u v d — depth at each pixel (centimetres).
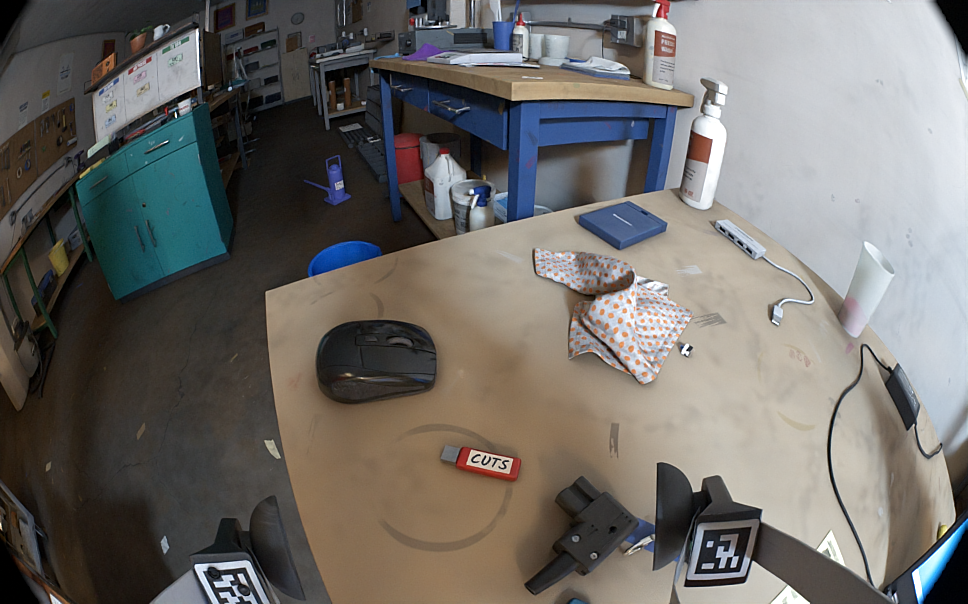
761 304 38.6
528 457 25.9
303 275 168.7
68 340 117.5
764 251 46.6
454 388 31.0
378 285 41.5
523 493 23.6
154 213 137.3
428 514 22.3
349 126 377.0
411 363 30.0
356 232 198.2
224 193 187.7
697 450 24.9
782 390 28.1
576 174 145.5
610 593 16.9
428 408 29.4
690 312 37.4
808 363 30.3
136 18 196.8
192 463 87.6
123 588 29.4
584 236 49.6
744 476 22.1
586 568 17.1
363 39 400.0
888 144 30.3
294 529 78.7
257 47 520.8
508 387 31.0
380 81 156.4
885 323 42.8
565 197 157.0
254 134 436.7
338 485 23.5
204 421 101.9
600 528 19.1
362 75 449.9
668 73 77.2
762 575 14.2
